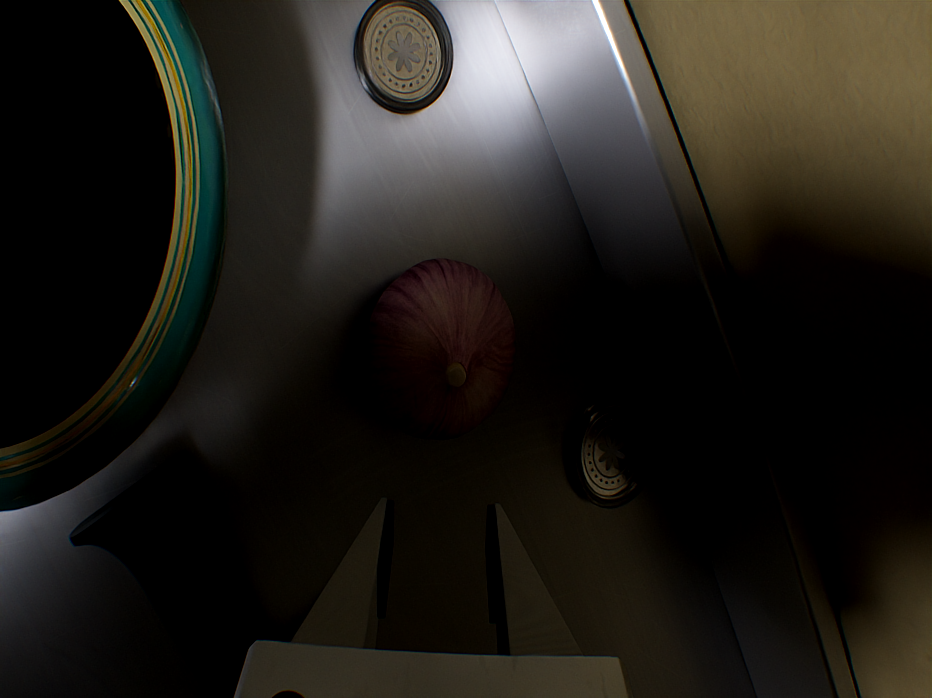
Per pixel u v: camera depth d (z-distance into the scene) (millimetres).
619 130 331
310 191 354
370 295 363
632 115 318
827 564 353
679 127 324
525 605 182
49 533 322
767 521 352
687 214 321
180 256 285
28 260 267
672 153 318
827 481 330
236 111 343
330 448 359
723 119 297
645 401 408
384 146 364
